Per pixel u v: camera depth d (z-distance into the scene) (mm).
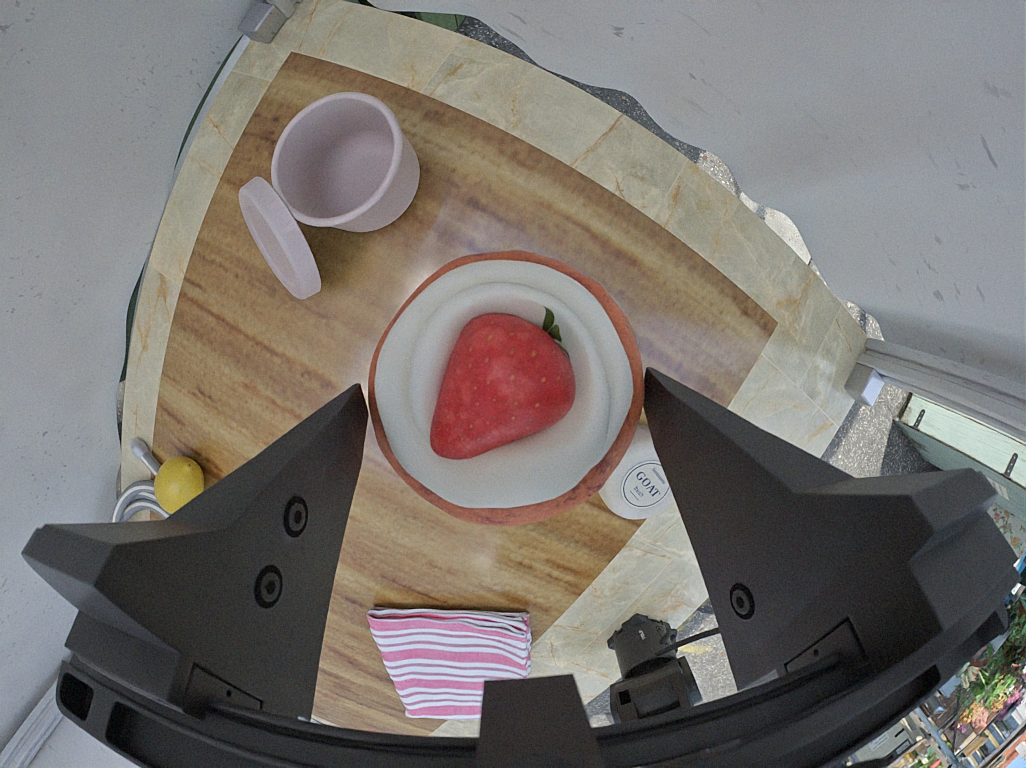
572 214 259
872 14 52
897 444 1187
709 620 1413
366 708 430
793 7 77
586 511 327
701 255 267
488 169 250
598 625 371
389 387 84
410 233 262
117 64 112
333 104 175
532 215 259
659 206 257
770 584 56
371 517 329
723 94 161
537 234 263
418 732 448
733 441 66
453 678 382
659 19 135
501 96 233
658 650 313
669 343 286
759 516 59
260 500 57
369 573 348
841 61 86
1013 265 79
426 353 78
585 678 401
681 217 259
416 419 83
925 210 123
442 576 348
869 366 271
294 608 63
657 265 269
